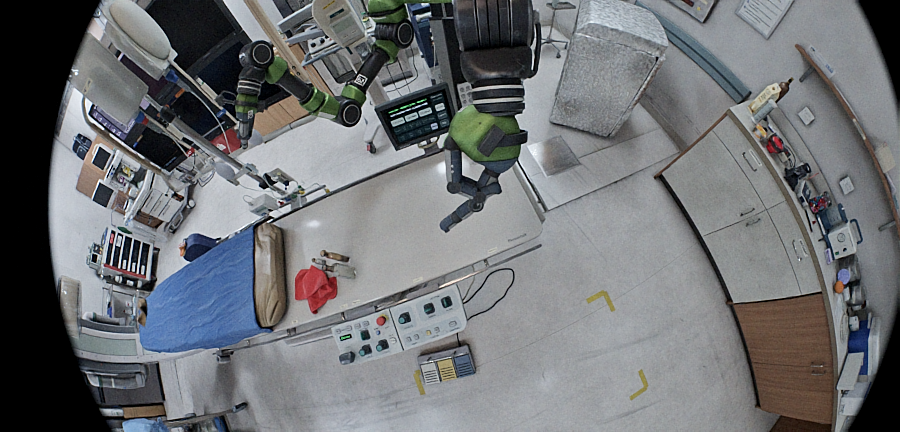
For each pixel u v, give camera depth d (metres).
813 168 0.608
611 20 1.076
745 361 0.975
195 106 0.593
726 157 0.999
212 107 0.653
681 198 1.465
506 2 0.156
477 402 1.139
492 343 1.285
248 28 1.320
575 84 1.492
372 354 0.615
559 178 1.726
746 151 0.851
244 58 0.324
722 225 1.151
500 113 0.210
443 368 1.198
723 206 1.113
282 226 0.809
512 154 0.236
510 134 0.217
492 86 0.197
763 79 0.795
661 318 1.248
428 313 0.655
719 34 0.954
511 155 0.236
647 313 1.275
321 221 0.808
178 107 0.534
